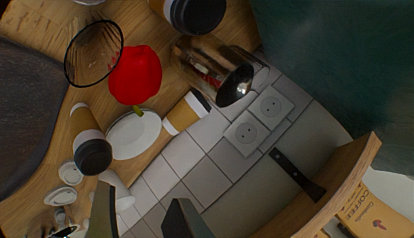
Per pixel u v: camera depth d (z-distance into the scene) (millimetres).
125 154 375
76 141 179
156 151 502
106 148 201
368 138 170
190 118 393
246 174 435
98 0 87
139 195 515
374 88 137
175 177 487
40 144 184
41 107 158
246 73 319
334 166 276
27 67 129
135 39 238
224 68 258
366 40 104
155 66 229
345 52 155
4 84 129
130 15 200
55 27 126
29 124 160
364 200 198
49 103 165
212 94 275
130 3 182
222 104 320
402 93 112
